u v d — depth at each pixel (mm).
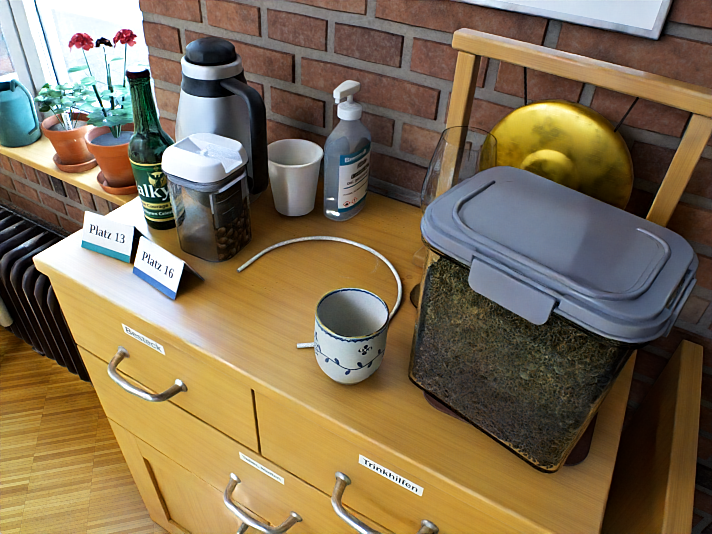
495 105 708
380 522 618
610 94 627
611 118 641
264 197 855
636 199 679
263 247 752
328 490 641
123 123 1140
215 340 609
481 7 648
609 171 564
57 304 1271
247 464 725
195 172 631
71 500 1301
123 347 725
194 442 783
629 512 628
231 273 704
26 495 1302
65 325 1319
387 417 539
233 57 722
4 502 1284
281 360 591
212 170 633
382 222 817
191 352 611
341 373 538
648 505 569
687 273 404
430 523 556
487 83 700
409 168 831
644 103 613
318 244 764
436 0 670
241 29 847
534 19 625
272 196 859
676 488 533
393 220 823
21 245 1354
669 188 525
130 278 685
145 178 714
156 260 668
